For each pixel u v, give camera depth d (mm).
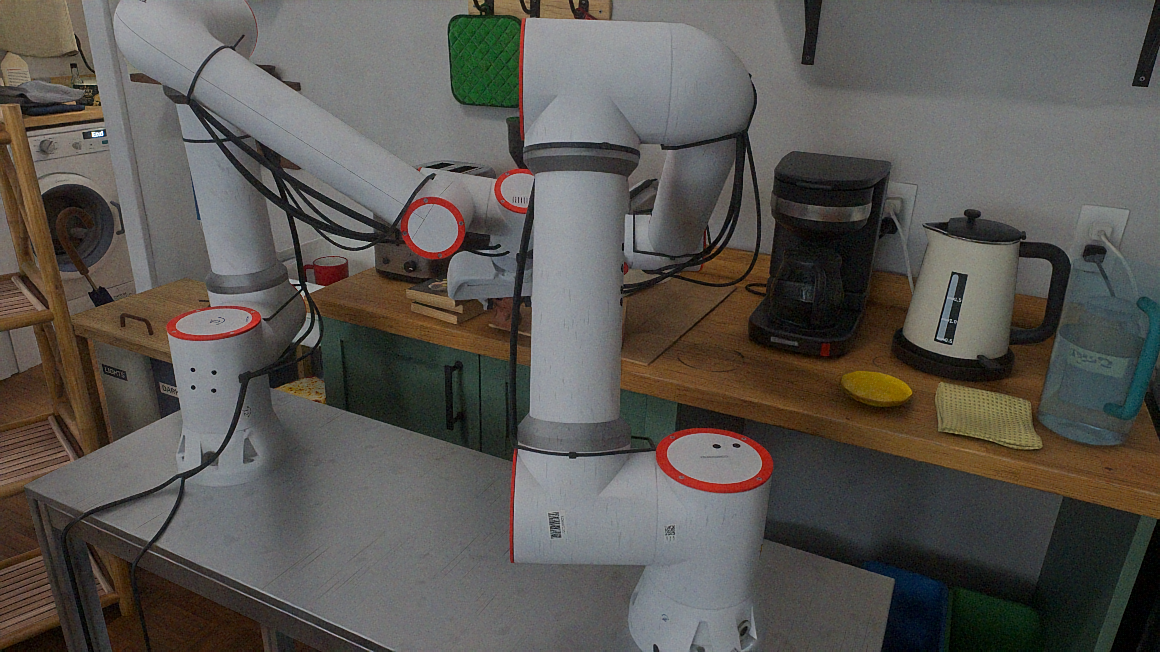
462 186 1082
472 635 856
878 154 1473
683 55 743
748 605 822
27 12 3182
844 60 1446
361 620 871
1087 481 984
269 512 1043
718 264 1639
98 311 2057
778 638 867
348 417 1279
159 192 2360
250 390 1087
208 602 1994
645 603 843
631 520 766
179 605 1981
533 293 797
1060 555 1425
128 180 2378
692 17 1537
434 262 1522
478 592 918
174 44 918
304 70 1982
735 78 769
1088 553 1233
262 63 2032
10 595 1909
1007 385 1216
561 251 765
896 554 1717
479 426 1422
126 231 2460
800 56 1476
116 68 2251
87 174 3438
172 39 917
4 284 1794
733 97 771
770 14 1474
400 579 934
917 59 1395
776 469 1776
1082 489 990
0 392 2957
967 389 1136
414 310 1413
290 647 1581
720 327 1393
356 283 1538
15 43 3280
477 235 1252
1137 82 1269
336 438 1219
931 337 1239
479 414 1413
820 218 1206
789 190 1222
